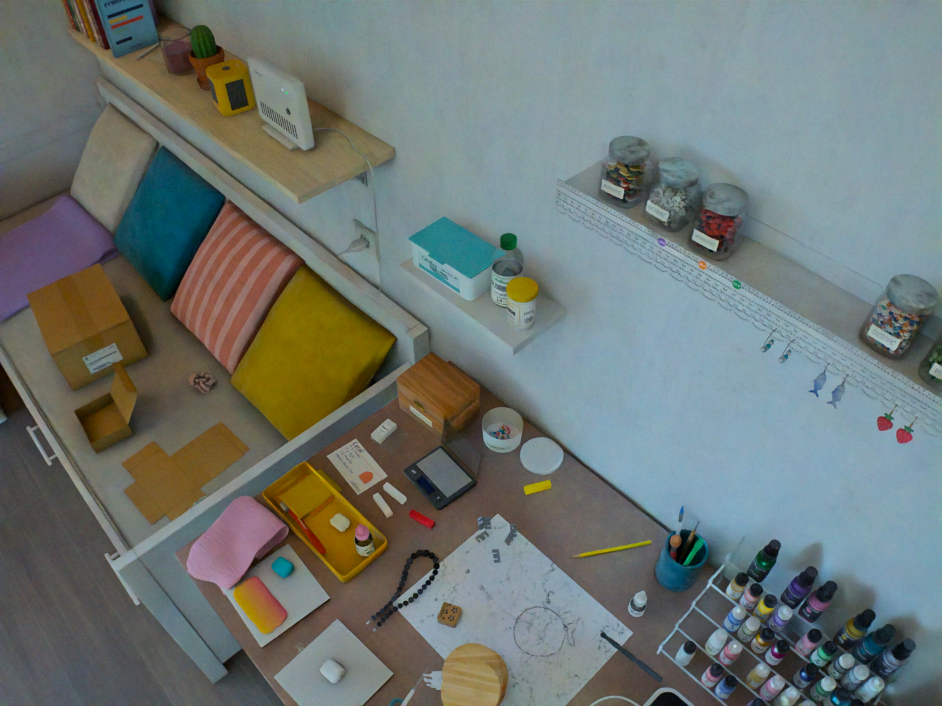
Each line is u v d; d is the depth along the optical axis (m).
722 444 1.186
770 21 0.754
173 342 2.203
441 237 1.354
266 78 1.393
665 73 0.892
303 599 1.330
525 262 1.331
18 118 2.584
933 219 0.733
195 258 2.188
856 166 0.769
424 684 1.230
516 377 1.577
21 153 2.618
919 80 0.670
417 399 1.552
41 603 2.085
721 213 0.850
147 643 2.009
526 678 1.234
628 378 1.284
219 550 1.374
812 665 1.086
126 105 2.527
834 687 1.069
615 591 1.342
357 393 1.864
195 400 2.045
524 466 1.534
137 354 2.135
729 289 0.874
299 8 1.437
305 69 1.549
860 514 1.031
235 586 1.347
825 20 0.709
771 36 0.763
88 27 1.821
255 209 2.083
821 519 1.099
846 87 0.731
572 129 1.065
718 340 1.070
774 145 0.833
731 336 1.046
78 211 2.583
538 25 1.004
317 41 1.454
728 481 1.224
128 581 1.457
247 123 1.527
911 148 0.712
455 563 1.386
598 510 1.461
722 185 0.874
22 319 2.283
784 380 1.013
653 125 0.951
